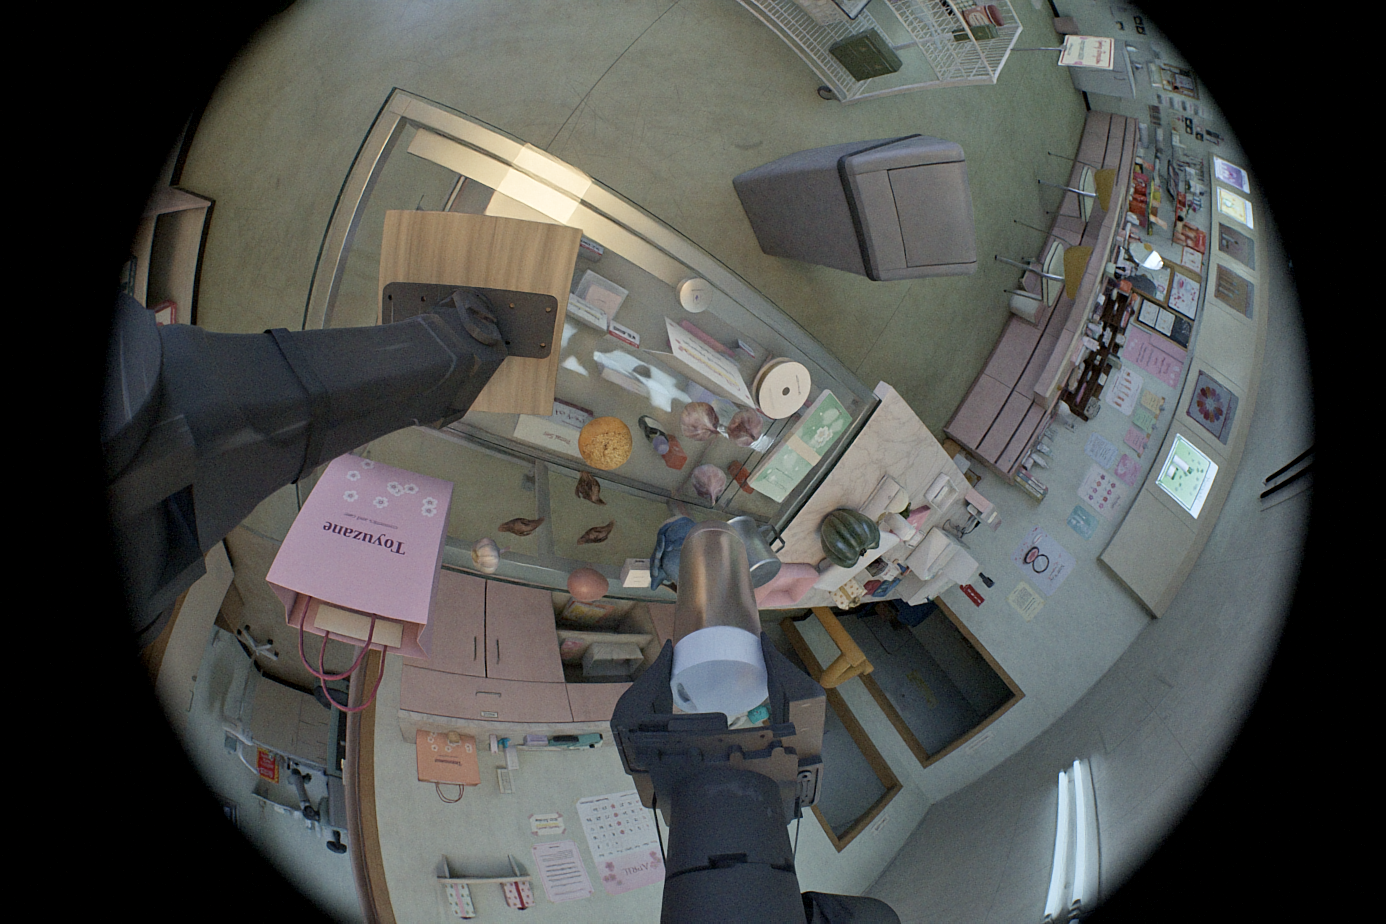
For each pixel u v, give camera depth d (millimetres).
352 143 506
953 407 2602
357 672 939
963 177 530
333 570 204
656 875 800
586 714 1164
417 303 272
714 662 195
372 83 414
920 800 1650
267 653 1007
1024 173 1585
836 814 2652
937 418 2563
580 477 476
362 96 423
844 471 729
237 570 798
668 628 1898
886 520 868
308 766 864
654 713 157
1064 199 1880
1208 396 807
